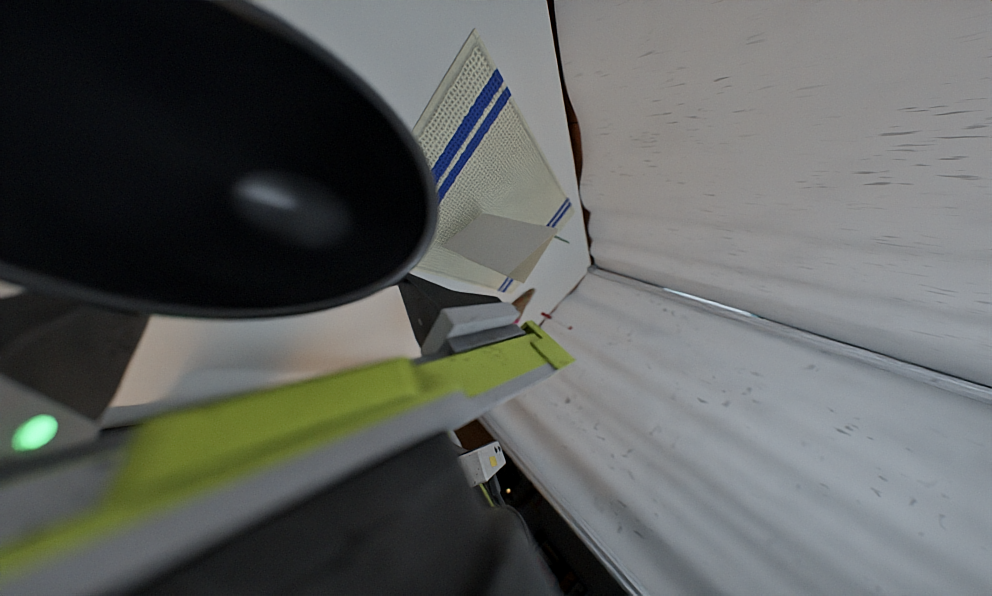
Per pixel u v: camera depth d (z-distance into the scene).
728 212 0.371
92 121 0.055
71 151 0.054
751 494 0.500
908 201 0.248
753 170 0.308
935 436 0.445
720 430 0.572
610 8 0.229
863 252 0.338
